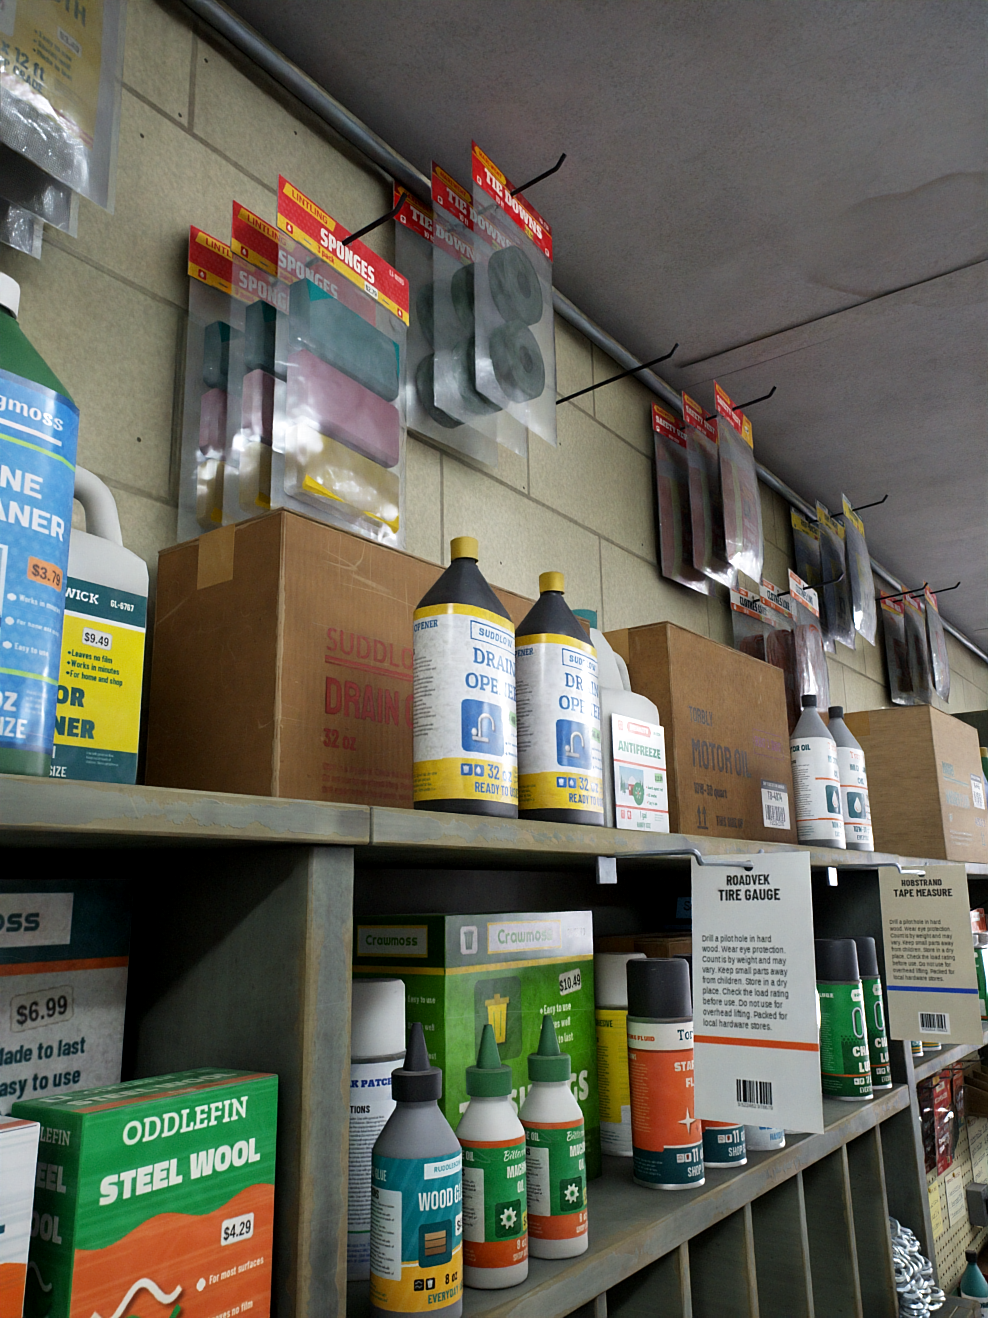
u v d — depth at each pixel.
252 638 0.819
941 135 1.324
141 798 0.502
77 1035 0.615
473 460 1.391
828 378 1.930
